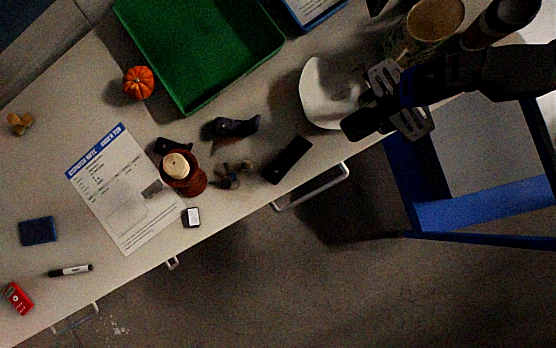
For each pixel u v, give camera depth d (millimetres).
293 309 1606
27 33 867
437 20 634
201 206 830
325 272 1552
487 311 1371
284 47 750
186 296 1770
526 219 1315
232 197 805
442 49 661
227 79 790
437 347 1432
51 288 984
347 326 1537
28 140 978
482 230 1360
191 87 817
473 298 1383
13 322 1036
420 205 1246
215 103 804
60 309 978
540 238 773
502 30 559
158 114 850
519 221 1322
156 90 848
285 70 752
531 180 1142
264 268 1637
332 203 1526
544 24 659
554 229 1290
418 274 1438
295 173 758
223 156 806
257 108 775
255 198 788
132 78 816
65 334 2023
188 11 809
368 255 1493
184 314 1779
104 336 1939
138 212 881
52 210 967
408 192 1257
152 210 869
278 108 761
